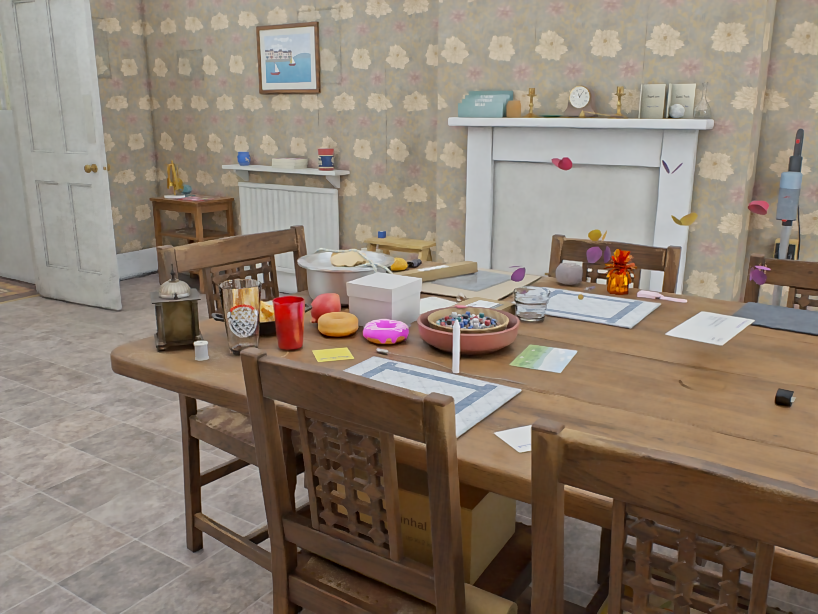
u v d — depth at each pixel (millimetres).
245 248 2108
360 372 1420
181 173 5481
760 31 2973
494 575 1303
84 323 4386
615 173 3415
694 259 3312
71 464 2648
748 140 3084
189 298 1548
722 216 3207
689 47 3133
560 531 960
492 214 3818
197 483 2070
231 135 5106
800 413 1243
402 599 1239
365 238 4648
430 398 993
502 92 3633
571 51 3416
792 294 1937
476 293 2022
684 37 3135
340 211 4713
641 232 3408
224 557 2100
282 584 1324
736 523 804
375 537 1161
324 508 1214
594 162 3431
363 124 4465
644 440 1141
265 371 1169
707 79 3121
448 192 3949
